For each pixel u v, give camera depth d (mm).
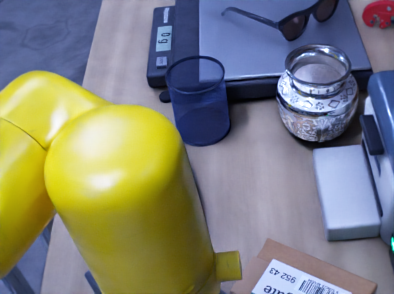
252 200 729
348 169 709
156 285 308
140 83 918
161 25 970
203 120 834
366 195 677
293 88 737
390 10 919
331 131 740
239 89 834
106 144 280
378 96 639
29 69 2526
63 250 707
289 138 796
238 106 854
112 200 263
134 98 894
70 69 2484
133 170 266
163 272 303
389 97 628
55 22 2777
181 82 810
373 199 672
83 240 287
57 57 2562
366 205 667
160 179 270
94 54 990
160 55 910
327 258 656
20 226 297
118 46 997
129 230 274
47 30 2735
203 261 327
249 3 957
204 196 742
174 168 277
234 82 830
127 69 948
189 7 983
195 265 319
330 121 723
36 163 305
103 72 950
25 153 303
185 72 803
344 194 683
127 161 269
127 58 969
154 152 273
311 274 577
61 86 326
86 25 2719
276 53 853
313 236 680
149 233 281
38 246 1835
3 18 2881
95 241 282
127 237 278
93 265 305
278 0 954
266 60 844
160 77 881
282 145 789
